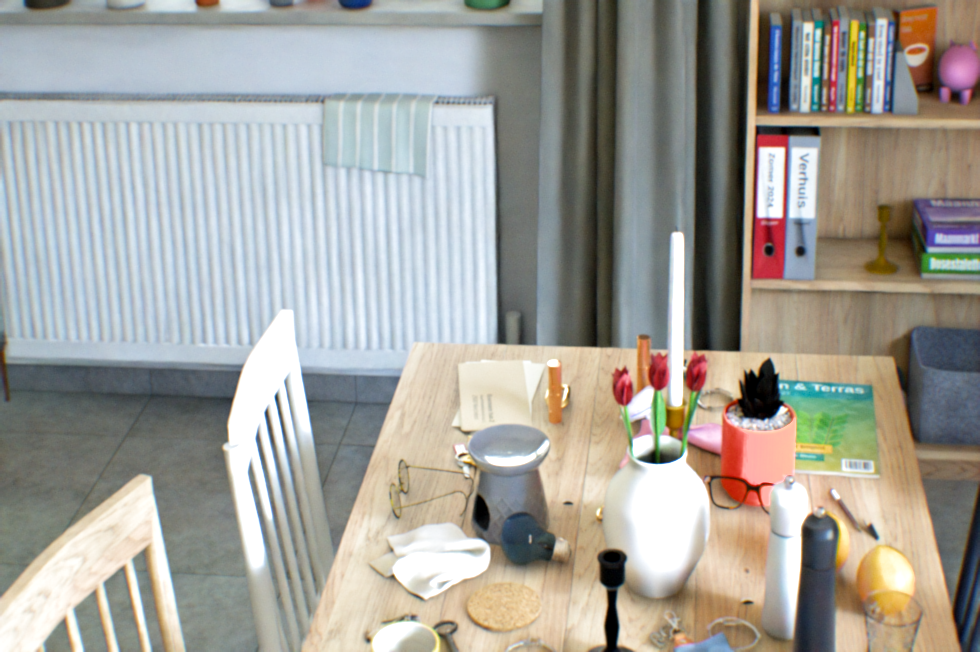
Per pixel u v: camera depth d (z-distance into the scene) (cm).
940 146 407.4
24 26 432.3
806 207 388.9
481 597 215.6
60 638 358.2
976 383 398.6
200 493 412.1
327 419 445.4
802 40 381.3
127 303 441.7
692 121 392.3
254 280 435.0
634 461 211.1
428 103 413.0
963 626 260.1
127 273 439.2
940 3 396.4
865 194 413.7
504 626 209.6
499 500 226.6
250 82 429.2
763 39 404.8
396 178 421.0
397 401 267.4
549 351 282.4
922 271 392.7
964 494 401.0
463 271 426.1
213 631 359.0
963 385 399.3
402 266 427.9
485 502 235.8
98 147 428.4
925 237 392.8
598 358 279.4
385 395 451.4
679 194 388.9
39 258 440.6
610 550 198.7
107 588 375.1
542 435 231.3
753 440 231.3
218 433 440.1
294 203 426.3
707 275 414.5
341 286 432.3
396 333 434.0
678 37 377.6
